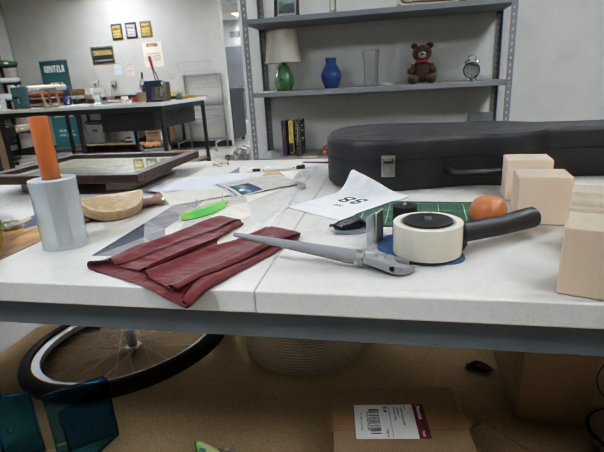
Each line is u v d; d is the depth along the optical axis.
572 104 2.990
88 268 0.737
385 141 1.080
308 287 0.630
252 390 1.299
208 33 7.490
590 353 0.593
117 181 1.212
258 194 1.159
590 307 0.547
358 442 0.927
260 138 3.466
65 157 1.594
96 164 1.481
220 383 1.337
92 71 8.081
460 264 0.676
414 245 0.669
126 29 7.714
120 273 0.710
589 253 0.541
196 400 1.271
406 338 0.638
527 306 0.561
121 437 1.152
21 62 8.291
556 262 0.663
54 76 8.099
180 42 7.624
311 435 1.123
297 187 1.195
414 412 0.998
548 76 2.967
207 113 7.912
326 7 3.096
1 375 1.437
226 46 13.281
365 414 1.000
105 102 5.278
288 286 0.637
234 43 13.222
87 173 1.251
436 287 0.608
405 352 1.433
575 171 1.145
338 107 3.284
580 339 0.590
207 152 5.975
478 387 1.257
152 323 0.715
